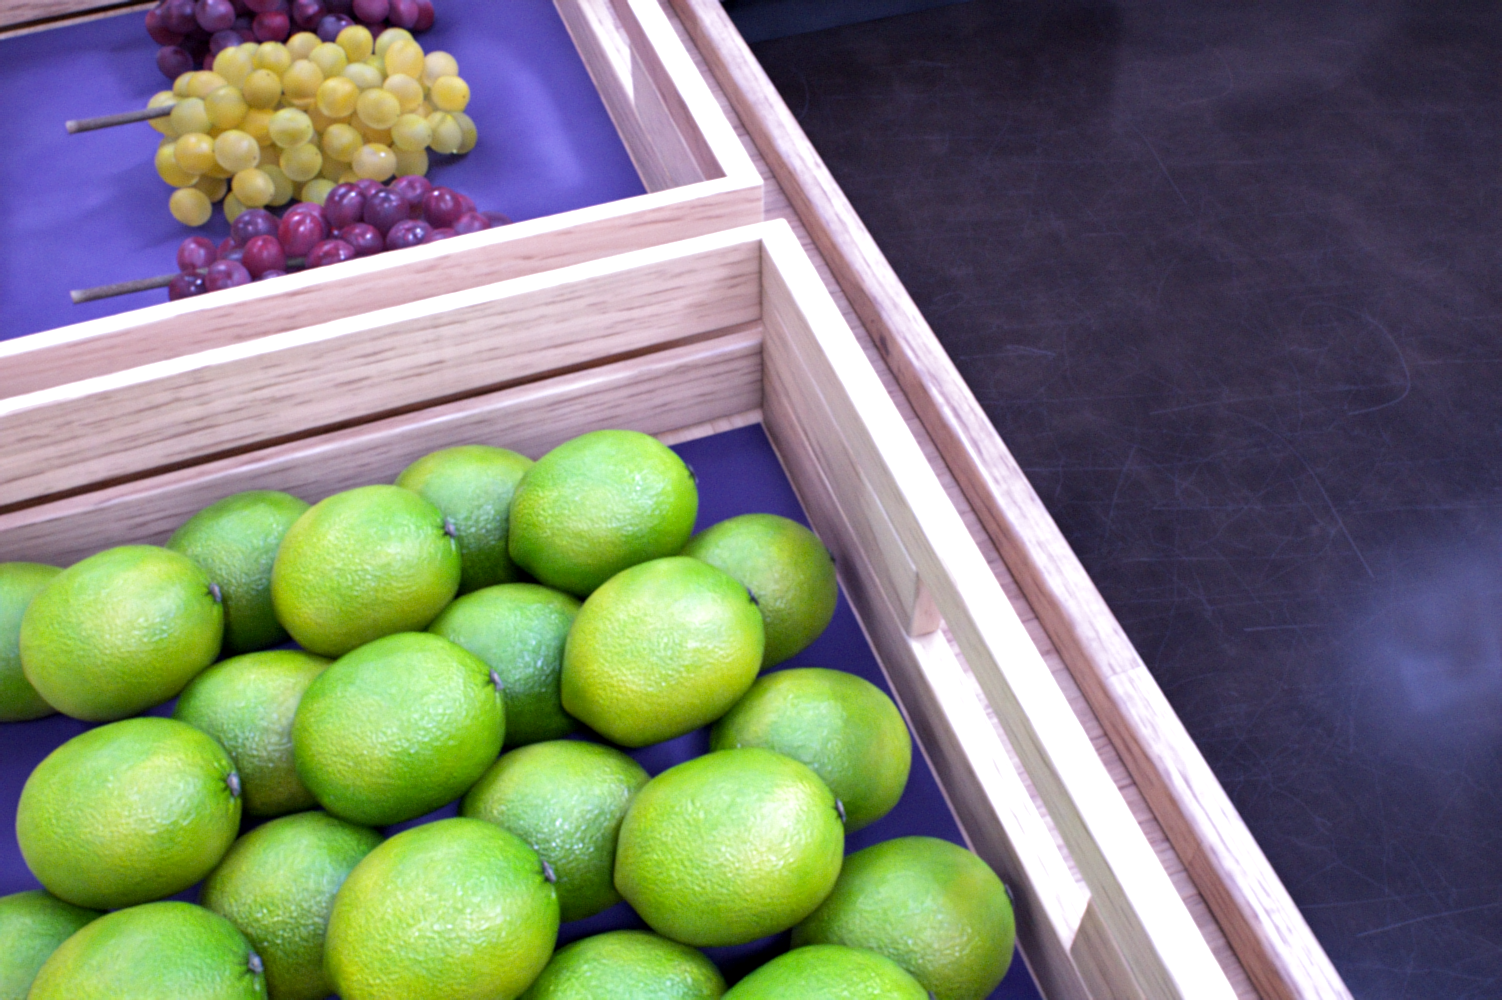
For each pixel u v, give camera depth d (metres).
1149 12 2.233
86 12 0.719
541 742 0.410
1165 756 0.403
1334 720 1.362
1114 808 0.315
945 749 0.401
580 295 0.444
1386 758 1.332
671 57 0.521
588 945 0.341
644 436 0.421
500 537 0.436
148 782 0.340
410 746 0.352
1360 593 1.463
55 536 0.443
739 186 0.469
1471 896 1.237
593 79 0.664
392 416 0.490
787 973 0.315
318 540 0.394
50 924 0.342
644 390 0.483
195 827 0.344
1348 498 1.550
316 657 0.403
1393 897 1.239
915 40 2.182
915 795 0.412
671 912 0.337
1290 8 2.240
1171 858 0.404
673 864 0.334
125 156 0.630
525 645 0.396
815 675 0.390
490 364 0.452
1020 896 0.370
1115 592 1.469
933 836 0.403
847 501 0.433
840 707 0.380
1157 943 0.294
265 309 0.441
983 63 2.137
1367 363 1.692
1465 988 1.181
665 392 0.487
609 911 0.389
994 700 0.351
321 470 0.461
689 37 0.699
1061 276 1.804
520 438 0.480
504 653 0.394
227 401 0.428
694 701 0.373
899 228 1.873
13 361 0.423
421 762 0.354
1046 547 0.455
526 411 0.472
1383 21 2.214
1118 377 1.681
